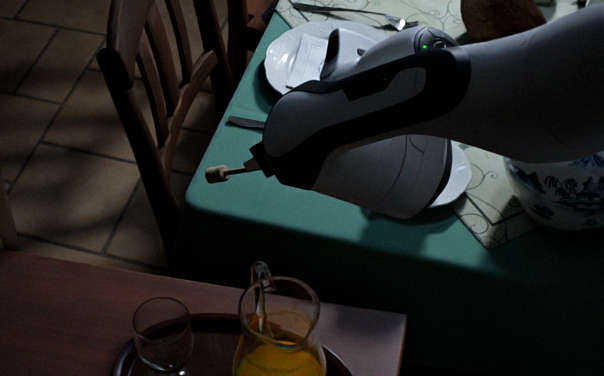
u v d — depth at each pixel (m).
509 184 1.507
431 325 1.489
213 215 1.470
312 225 1.454
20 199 2.504
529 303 1.414
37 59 2.849
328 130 0.980
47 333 1.386
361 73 0.973
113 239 2.426
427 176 1.055
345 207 1.476
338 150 0.992
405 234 1.445
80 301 1.423
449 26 1.743
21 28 2.936
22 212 2.477
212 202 1.479
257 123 1.577
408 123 0.917
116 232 2.440
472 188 1.501
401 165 1.041
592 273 1.402
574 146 0.851
